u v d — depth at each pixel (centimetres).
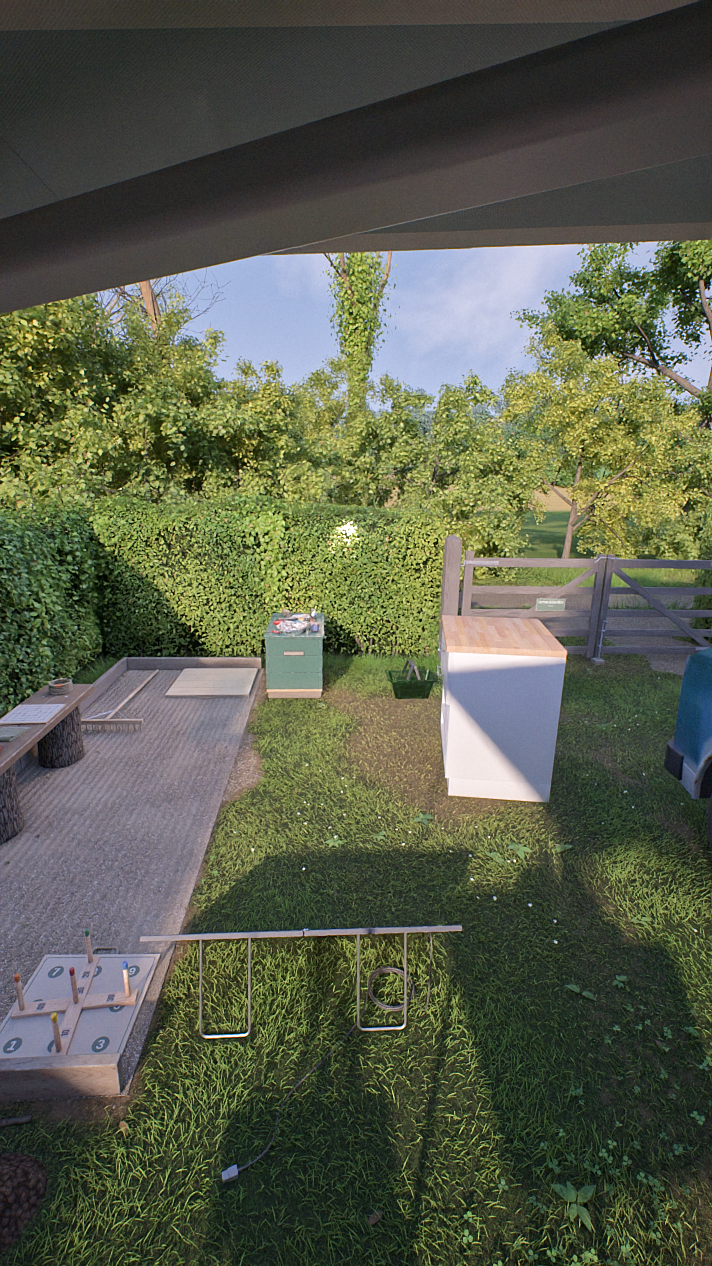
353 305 1294.1
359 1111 163.8
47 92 14.9
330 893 250.9
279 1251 132.2
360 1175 148.7
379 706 463.9
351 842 286.9
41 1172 147.3
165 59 14.0
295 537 559.2
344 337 1362.2
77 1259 131.6
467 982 207.2
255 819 304.9
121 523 534.3
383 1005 195.8
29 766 355.6
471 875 260.5
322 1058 178.7
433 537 555.3
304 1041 184.1
